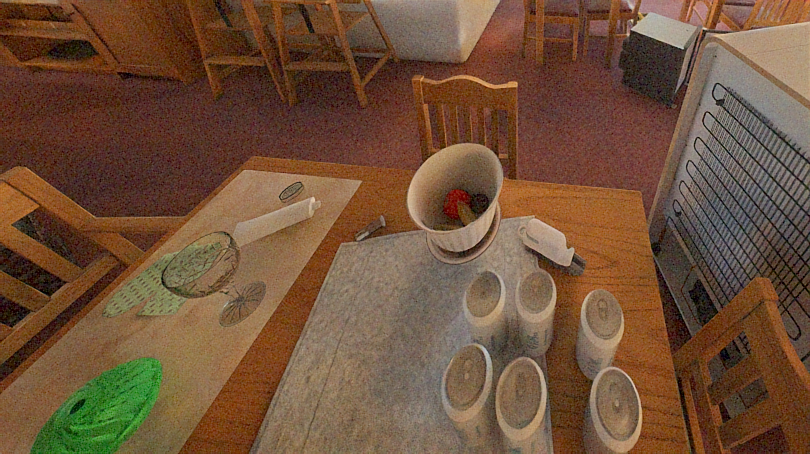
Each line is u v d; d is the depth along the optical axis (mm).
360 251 639
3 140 1676
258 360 500
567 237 677
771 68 674
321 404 460
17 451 419
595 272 621
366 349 512
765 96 720
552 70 2375
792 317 689
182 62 2070
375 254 635
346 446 428
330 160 1622
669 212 1174
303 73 2019
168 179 1504
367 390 473
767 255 734
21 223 1018
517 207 733
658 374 499
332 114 1909
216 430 439
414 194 597
